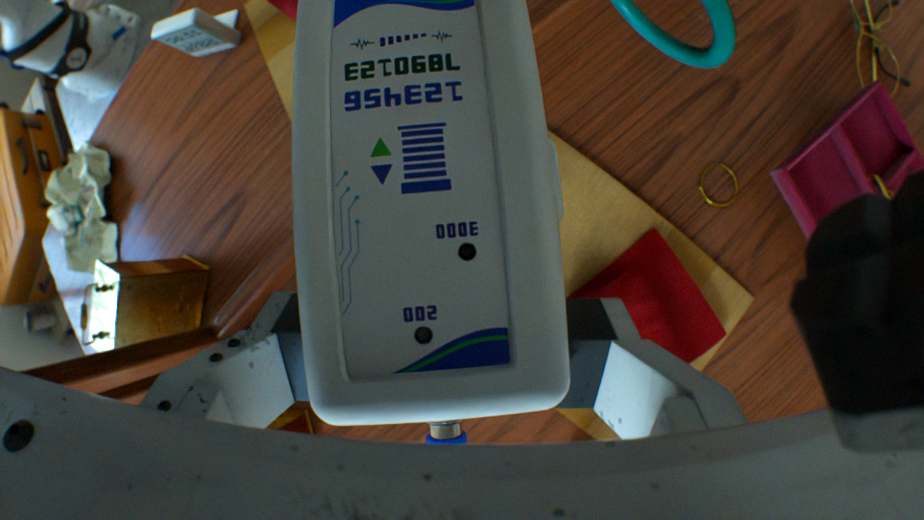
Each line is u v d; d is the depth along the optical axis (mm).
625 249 328
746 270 309
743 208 307
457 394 70
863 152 242
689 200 317
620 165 328
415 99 73
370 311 71
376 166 72
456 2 73
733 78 301
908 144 220
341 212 72
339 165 72
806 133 288
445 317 72
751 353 310
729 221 310
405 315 71
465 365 71
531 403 71
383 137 72
